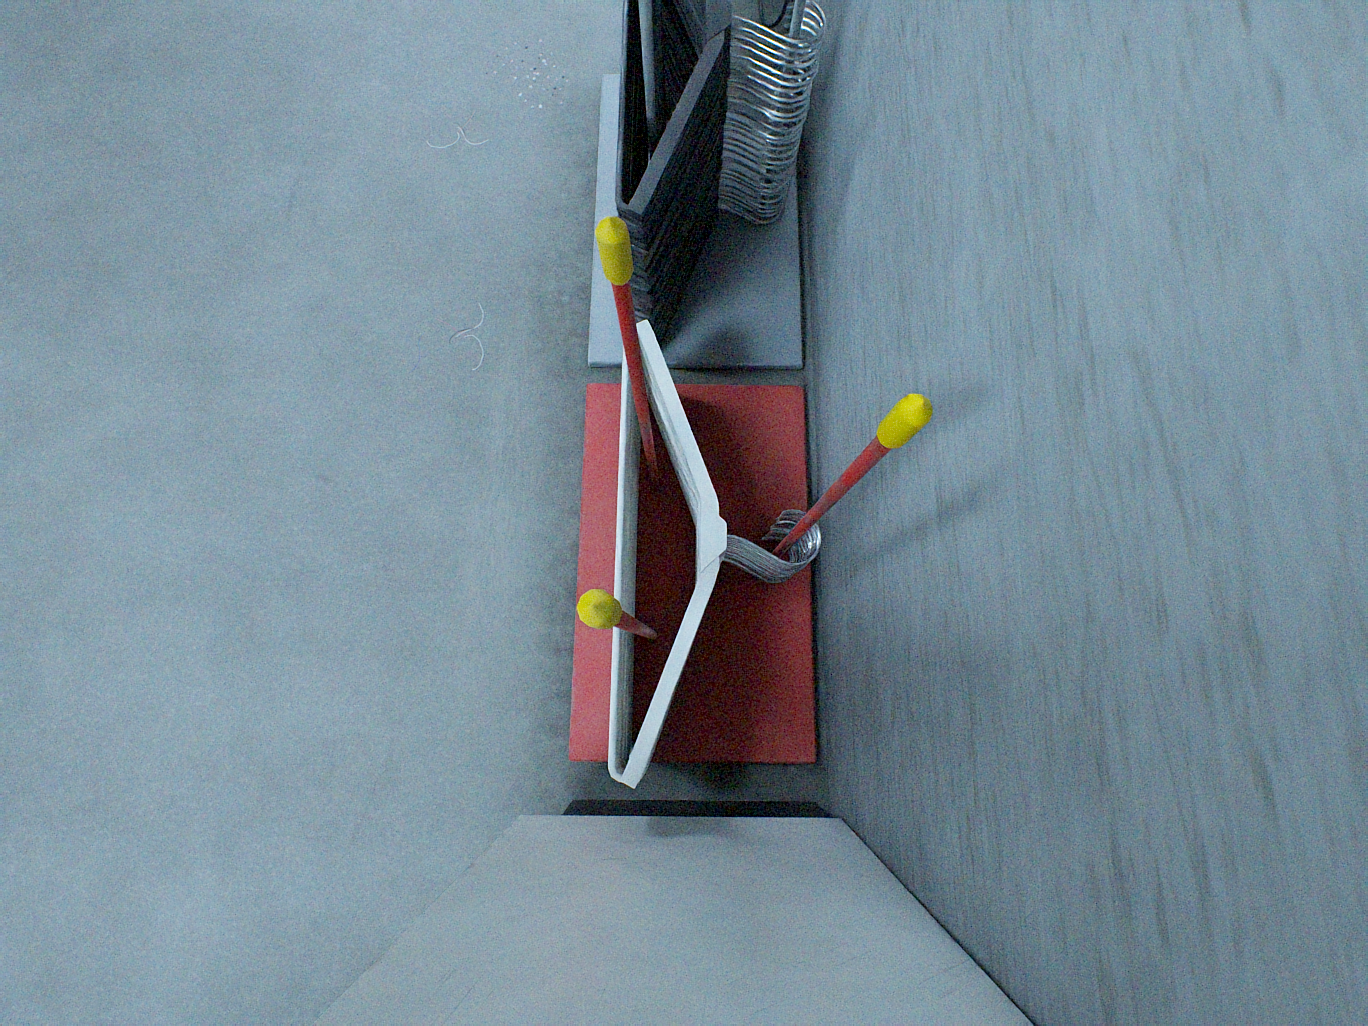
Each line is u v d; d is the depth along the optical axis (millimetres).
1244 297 185
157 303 831
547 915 393
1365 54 152
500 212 865
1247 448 183
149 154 882
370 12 940
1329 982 158
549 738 714
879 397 534
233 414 798
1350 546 154
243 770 704
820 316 775
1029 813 296
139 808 695
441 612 744
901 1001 300
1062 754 271
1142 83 227
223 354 816
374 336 823
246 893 677
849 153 643
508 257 849
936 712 406
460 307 833
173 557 757
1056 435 278
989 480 339
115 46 923
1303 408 167
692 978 320
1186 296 206
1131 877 228
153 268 843
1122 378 236
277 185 872
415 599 747
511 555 760
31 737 710
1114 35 242
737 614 731
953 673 381
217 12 938
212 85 909
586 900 417
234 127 893
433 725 716
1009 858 314
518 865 483
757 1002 298
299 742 711
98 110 898
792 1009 293
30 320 825
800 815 639
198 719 716
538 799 699
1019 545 308
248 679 726
